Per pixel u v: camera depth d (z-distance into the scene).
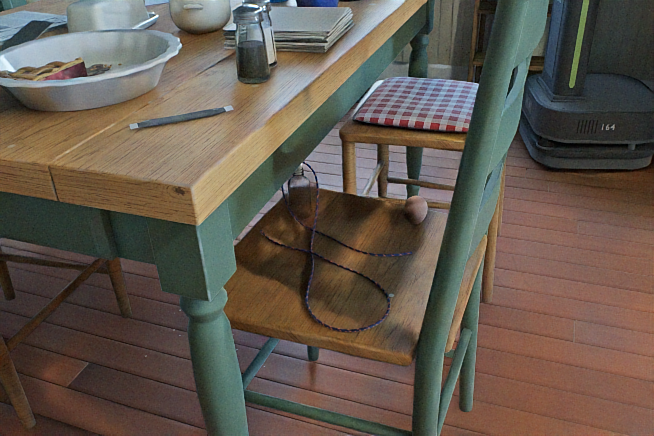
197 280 0.655
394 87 1.548
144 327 1.496
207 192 0.534
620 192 2.006
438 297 0.697
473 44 2.599
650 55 2.523
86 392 1.313
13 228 0.706
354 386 1.306
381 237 0.995
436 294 0.697
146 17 1.025
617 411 1.219
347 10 0.945
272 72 0.775
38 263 1.505
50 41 0.794
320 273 0.914
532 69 2.538
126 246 0.682
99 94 0.666
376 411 1.244
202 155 0.561
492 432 1.187
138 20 1.000
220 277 0.679
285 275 0.912
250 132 0.604
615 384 1.282
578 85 2.038
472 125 0.584
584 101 2.054
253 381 1.328
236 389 0.775
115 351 1.424
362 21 1.004
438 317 0.711
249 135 0.599
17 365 1.391
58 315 1.546
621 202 1.948
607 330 1.429
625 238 1.767
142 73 0.685
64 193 0.568
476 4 2.530
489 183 0.772
